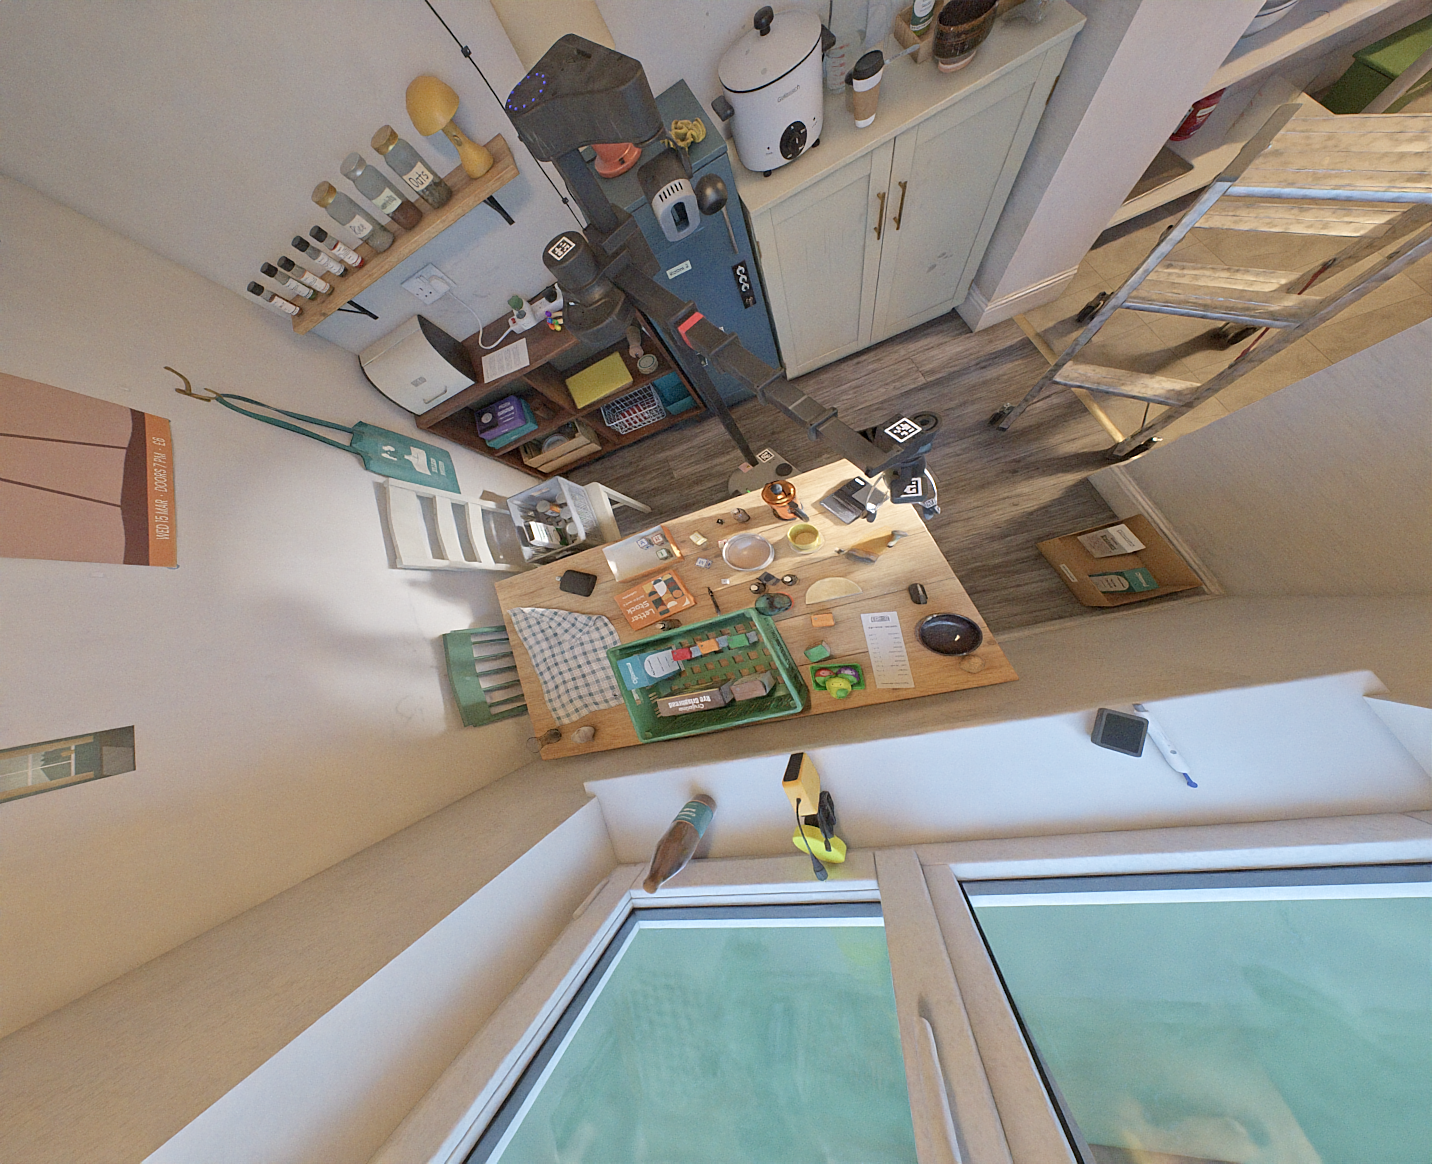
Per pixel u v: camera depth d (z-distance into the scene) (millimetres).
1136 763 512
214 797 665
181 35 690
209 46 707
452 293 1245
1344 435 733
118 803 585
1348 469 750
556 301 1224
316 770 792
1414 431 653
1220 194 747
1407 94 1135
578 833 691
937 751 587
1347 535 799
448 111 787
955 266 1314
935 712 760
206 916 606
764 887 552
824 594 874
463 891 524
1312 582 898
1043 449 1420
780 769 660
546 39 677
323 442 1097
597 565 1126
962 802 569
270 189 909
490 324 1360
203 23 684
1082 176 1012
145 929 559
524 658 1171
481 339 1365
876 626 856
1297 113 1176
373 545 1110
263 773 727
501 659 1316
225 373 979
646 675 805
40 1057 401
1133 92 847
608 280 623
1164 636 881
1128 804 509
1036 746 549
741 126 873
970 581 1443
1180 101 889
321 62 754
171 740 653
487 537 1523
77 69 697
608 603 1097
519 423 1607
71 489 679
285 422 1020
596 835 724
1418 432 650
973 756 572
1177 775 497
